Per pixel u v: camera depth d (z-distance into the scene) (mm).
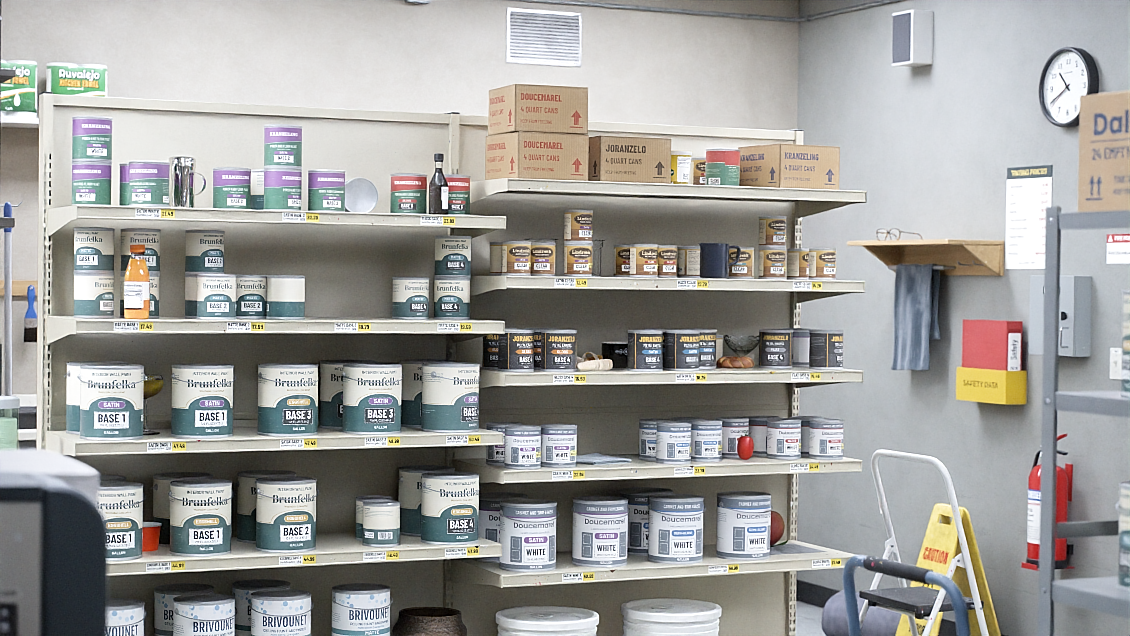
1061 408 3780
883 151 8744
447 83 8652
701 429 6151
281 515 5534
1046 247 3816
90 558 2708
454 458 6147
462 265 5862
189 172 5653
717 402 6555
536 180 5800
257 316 5610
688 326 6503
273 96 8329
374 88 8514
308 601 5599
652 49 9063
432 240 6124
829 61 9140
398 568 6104
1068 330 7488
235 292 5479
